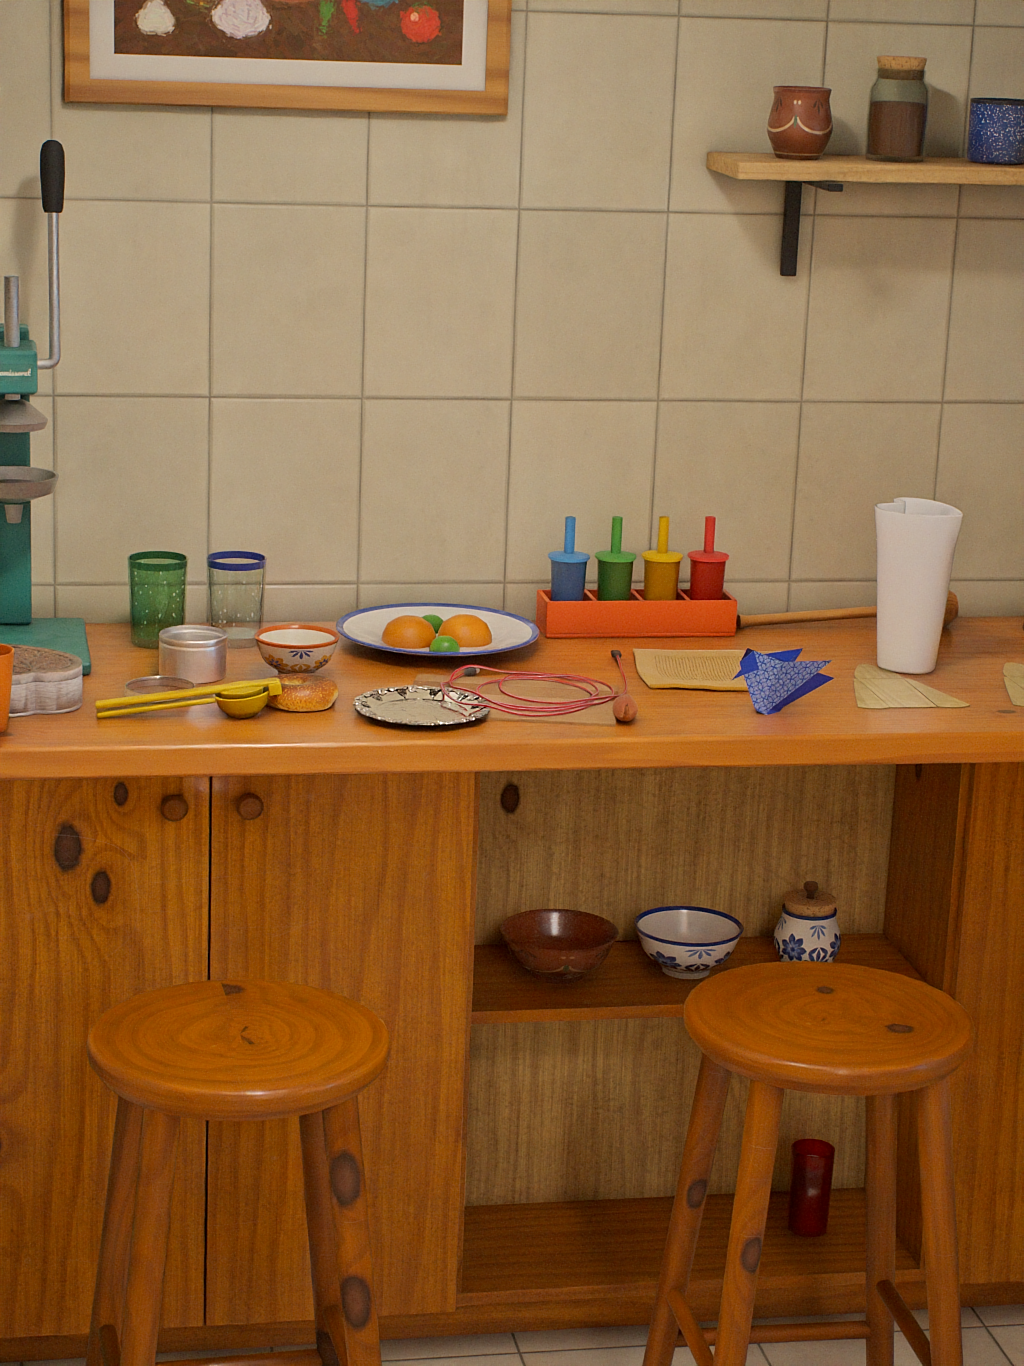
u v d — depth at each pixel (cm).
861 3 359.6
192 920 345.3
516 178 357.4
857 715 332.9
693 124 359.8
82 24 340.6
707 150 361.0
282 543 364.6
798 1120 399.9
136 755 309.2
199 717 321.0
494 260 359.7
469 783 347.2
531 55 353.5
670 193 361.7
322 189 353.2
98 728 315.1
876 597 382.3
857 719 331.1
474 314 361.1
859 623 378.3
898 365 373.8
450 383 363.0
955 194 368.9
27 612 351.8
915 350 373.7
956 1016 312.7
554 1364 368.8
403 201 355.5
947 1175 306.8
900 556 348.0
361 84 349.4
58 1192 351.8
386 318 359.1
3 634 347.4
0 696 310.2
